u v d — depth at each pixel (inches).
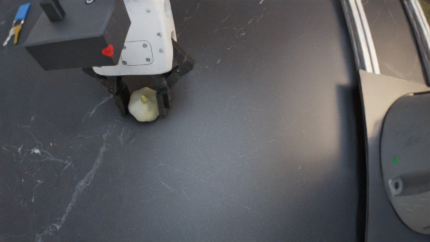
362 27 14.51
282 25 15.30
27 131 12.92
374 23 15.96
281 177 12.68
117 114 13.35
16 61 14.24
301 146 13.15
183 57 10.28
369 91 12.66
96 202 12.04
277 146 13.11
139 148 12.89
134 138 13.02
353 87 14.27
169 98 12.11
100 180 12.36
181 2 15.59
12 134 12.83
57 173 12.35
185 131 13.20
